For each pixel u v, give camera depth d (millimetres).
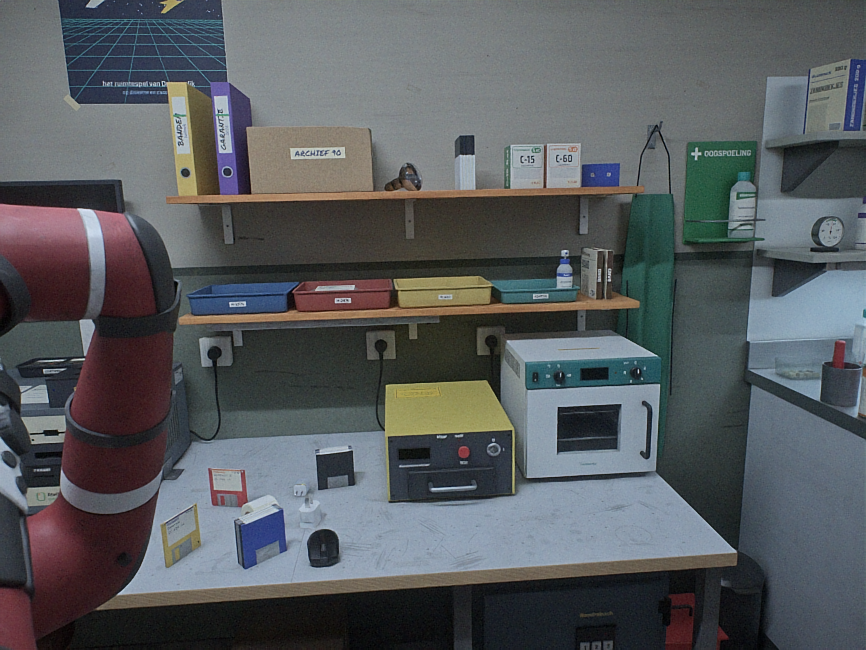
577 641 1300
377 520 1320
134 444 641
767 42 1722
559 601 1284
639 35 1691
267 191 1468
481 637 1305
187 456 1690
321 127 1452
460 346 1822
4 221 490
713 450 1955
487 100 1692
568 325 1836
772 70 1738
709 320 1869
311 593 1113
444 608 1892
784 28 1718
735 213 1741
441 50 1657
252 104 1646
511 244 1775
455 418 1457
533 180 1557
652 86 1720
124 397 610
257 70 1630
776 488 1770
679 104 1736
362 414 1839
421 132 1694
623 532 1249
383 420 1848
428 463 1378
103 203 1579
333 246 1735
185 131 1423
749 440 1897
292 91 1647
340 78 1651
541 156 1548
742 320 1877
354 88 1658
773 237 1831
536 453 1452
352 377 1814
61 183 1562
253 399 1803
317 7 1612
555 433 1446
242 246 1715
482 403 1562
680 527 1262
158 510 1388
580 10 1666
